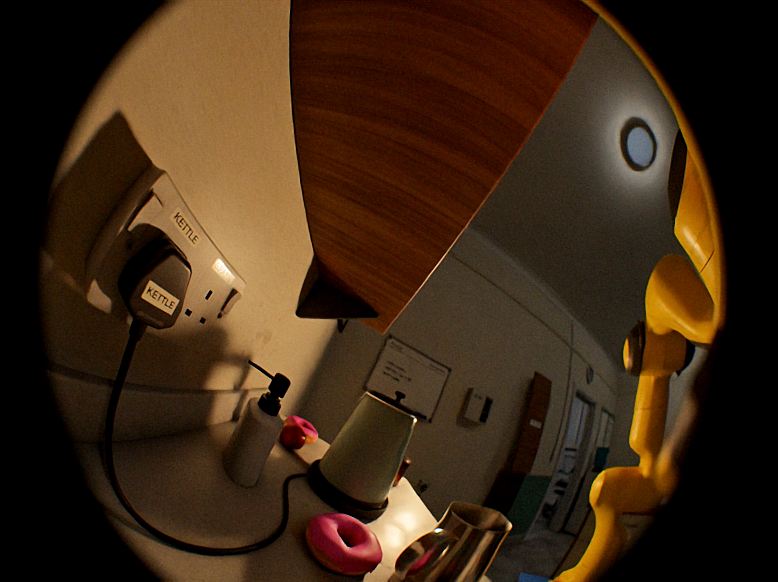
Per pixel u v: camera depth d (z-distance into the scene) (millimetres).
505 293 1932
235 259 195
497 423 1412
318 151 186
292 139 179
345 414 1285
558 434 1407
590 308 1762
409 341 1568
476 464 1249
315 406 1266
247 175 152
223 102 78
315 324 669
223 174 124
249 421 186
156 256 59
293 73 109
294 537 113
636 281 986
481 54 59
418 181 168
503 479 1121
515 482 1108
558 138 873
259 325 314
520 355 1698
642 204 556
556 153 978
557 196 1242
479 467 1239
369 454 279
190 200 103
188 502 60
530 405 1390
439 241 215
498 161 115
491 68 64
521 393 1550
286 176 209
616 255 1085
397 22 57
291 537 111
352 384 1375
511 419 1439
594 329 1912
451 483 1166
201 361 185
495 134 100
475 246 2086
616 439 1270
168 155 63
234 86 76
